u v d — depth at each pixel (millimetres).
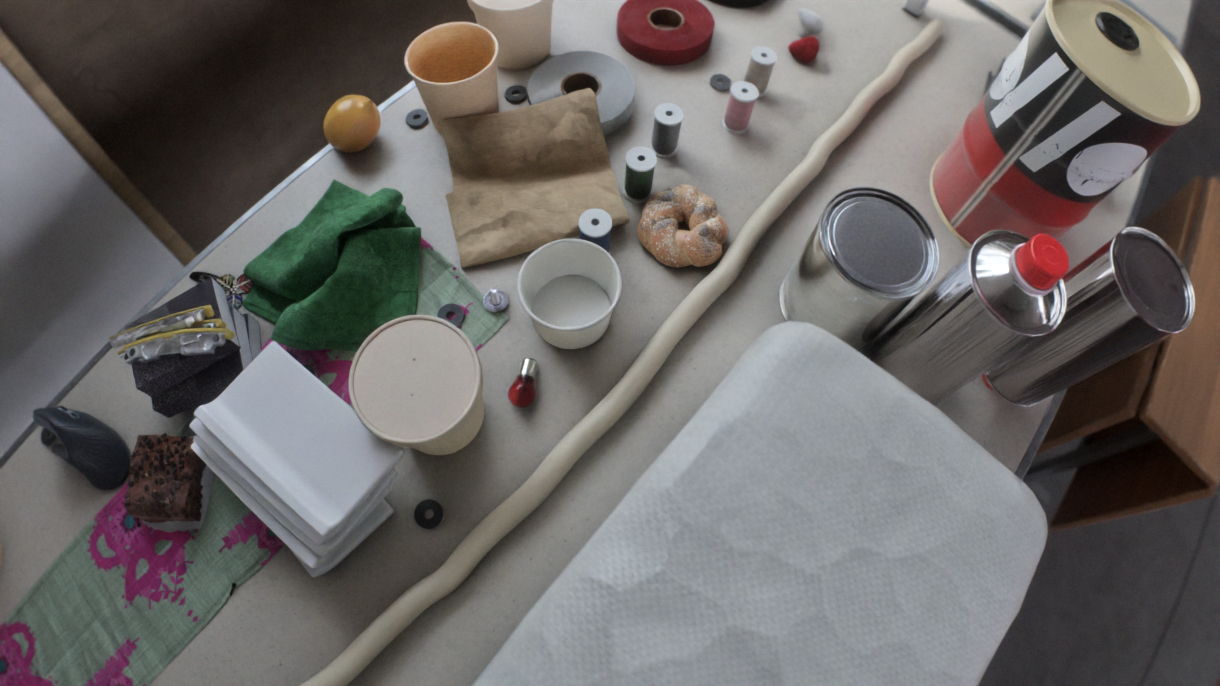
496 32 651
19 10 636
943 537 328
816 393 357
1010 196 540
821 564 322
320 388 472
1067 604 1162
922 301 481
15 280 767
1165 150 1706
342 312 553
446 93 586
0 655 437
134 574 480
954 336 435
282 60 1102
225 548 496
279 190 642
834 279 481
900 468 343
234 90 1058
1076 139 445
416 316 474
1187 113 396
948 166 615
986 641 307
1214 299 765
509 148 620
